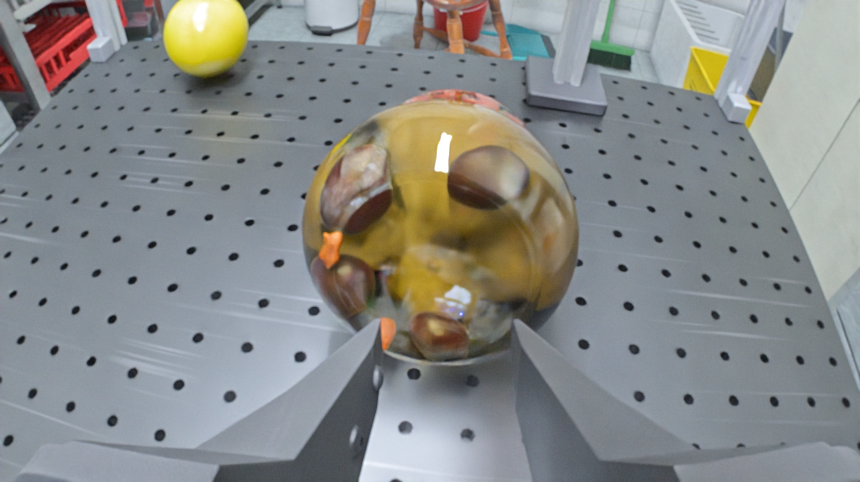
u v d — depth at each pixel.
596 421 0.077
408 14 2.284
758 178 0.328
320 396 0.087
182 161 0.309
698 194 0.310
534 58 0.391
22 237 0.259
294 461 0.069
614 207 0.297
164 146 0.319
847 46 0.845
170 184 0.294
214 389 0.209
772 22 0.321
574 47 0.348
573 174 0.315
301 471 0.072
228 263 0.256
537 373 0.096
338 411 0.088
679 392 0.217
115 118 0.341
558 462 0.085
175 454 0.055
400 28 2.175
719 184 0.319
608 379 0.221
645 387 0.219
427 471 0.191
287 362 0.221
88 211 0.276
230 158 0.312
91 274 0.245
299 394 0.088
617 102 0.377
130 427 0.192
